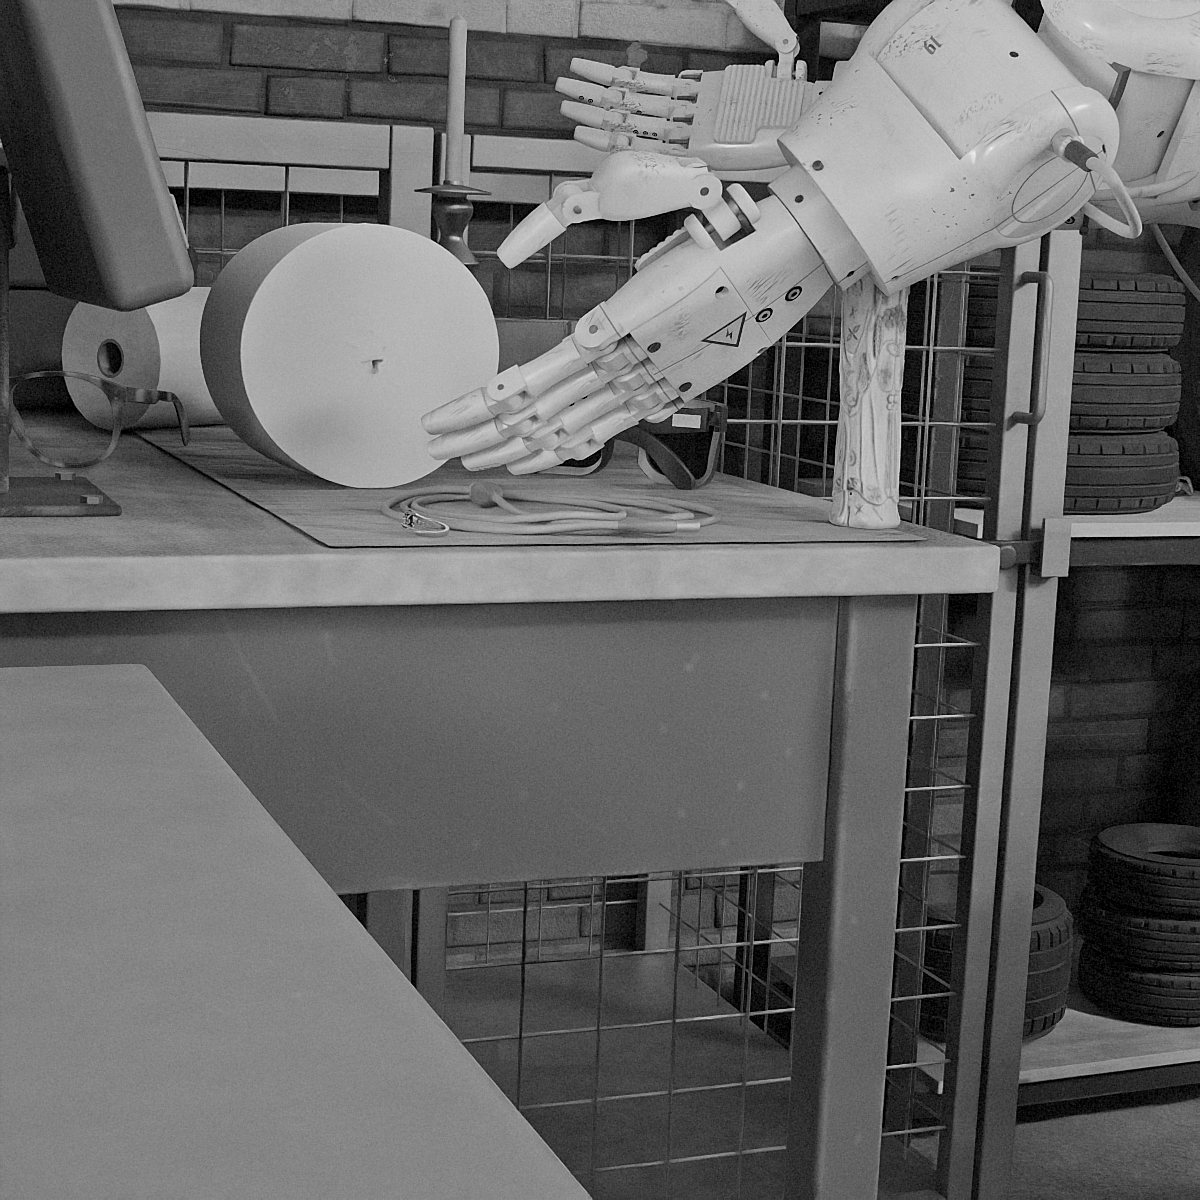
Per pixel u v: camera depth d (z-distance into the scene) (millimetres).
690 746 958
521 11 2941
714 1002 2987
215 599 841
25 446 1129
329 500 1018
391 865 917
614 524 921
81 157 858
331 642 891
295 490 1054
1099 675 3459
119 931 440
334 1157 335
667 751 955
